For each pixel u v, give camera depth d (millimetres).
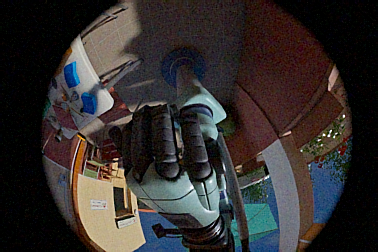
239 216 263
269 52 337
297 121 340
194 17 302
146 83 819
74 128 192
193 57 657
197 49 614
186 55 628
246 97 860
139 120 61
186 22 345
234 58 715
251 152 1033
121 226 1147
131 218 1731
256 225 805
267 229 536
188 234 62
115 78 290
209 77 925
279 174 531
